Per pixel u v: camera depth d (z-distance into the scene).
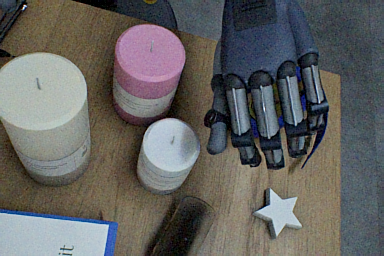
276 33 0.311
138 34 0.387
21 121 0.284
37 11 0.492
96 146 0.434
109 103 0.460
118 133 0.446
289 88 0.305
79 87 0.304
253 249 0.422
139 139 0.448
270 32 0.312
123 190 0.420
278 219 0.429
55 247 0.334
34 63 0.306
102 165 0.427
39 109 0.291
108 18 0.510
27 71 0.302
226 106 0.334
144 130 0.454
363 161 1.465
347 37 1.719
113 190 0.418
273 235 0.427
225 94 0.336
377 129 1.542
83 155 0.377
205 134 0.468
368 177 1.441
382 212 1.392
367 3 1.840
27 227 0.336
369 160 1.473
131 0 1.221
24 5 0.486
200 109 0.481
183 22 1.566
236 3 0.334
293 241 0.435
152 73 0.371
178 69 0.380
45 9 0.496
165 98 0.410
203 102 0.486
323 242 0.442
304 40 0.310
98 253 0.339
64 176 0.385
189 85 0.493
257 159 0.339
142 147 0.367
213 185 0.444
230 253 0.416
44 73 0.305
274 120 0.313
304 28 0.316
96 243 0.342
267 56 0.305
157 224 0.412
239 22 0.324
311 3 1.762
